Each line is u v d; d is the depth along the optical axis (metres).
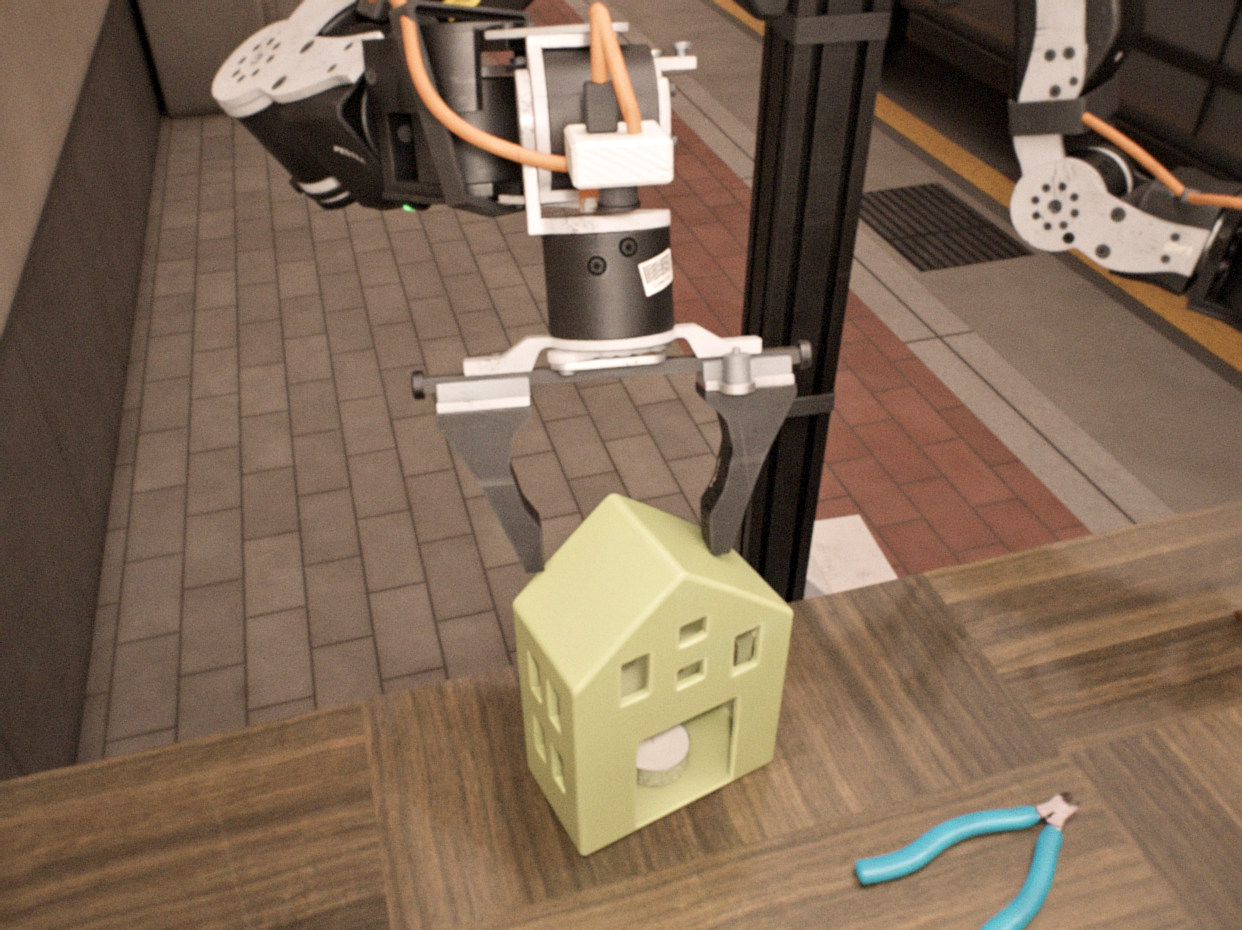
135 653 1.669
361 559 1.842
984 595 0.666
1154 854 0.522
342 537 1.888
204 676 1.632
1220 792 0.551
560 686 0.458
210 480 2.019
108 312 2.243
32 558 1.479
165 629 1.710
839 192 0.733
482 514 1.938
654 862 0.519
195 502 1.967
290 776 0.560
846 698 0.601
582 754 0.471
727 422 0.472
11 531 1.416
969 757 0.568
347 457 2.076
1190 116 2.553
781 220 0.726
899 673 0.615
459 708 0.596
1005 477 2.022
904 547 1.864
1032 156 0.695
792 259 0.757
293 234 2.875
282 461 2.066
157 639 1.693
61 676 1.508
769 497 0.894
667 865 0.518
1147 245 0.665
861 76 0.683
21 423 1.540
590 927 0.493
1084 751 0.571
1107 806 0.544
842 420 2.173
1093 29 0.651
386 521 1.923
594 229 0.429
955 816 0.540
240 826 0.536
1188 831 0.533
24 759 1.312
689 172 3.214
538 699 0.499
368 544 1.873
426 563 1.834
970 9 3.301
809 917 0.497
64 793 0.551
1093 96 0.668
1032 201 0.700
